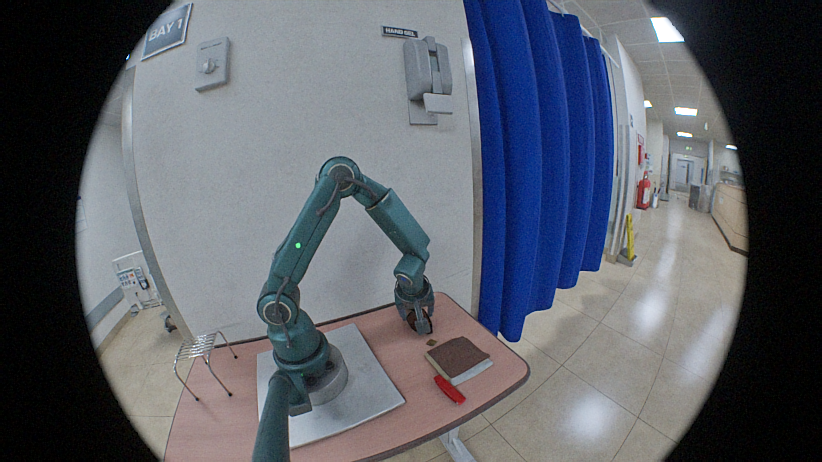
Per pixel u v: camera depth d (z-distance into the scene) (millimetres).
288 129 464
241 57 345
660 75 1464
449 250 779
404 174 632
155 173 318
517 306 1033
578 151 1161
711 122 1797
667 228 2762
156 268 364
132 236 1725
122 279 857
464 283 858
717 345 532
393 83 540
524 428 763
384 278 694
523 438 714
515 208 930
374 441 278
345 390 372
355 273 647
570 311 1501
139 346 1035
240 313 514
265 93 409
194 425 222
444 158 675
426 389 380
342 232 598
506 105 809
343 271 628
